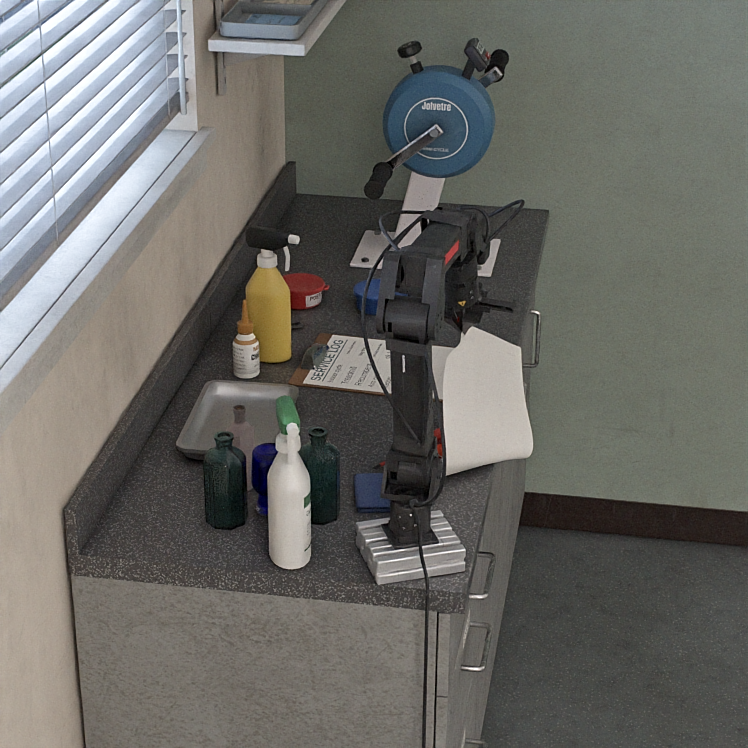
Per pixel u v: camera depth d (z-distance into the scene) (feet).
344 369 10.440
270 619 8.551
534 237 12.438
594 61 12.413
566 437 13.817
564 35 12.365
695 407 13.508
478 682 10.628
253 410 9.954
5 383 7.416
